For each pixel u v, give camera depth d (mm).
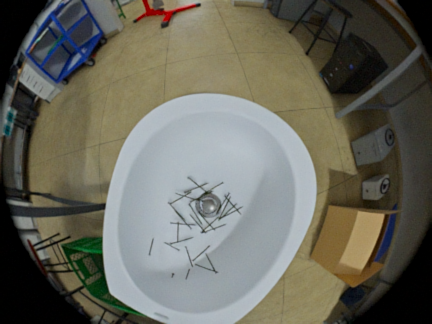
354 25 624
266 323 282
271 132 204
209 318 106
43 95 545
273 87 689
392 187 515
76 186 527
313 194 178
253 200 291
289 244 158
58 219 426
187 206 298
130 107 657
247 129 248
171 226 279
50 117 668
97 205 377
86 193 523
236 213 292
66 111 671
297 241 159
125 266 141
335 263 281
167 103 214
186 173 311
